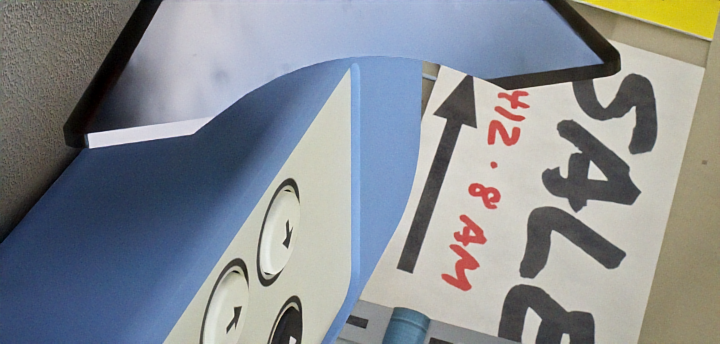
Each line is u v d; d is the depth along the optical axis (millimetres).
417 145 306
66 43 223
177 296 203
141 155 227
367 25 181
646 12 1826
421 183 1714
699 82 1775
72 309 199
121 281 203
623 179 1713
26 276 205
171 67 178
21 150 217
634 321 1627
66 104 227
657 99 1765
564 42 182
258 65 179
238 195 220
